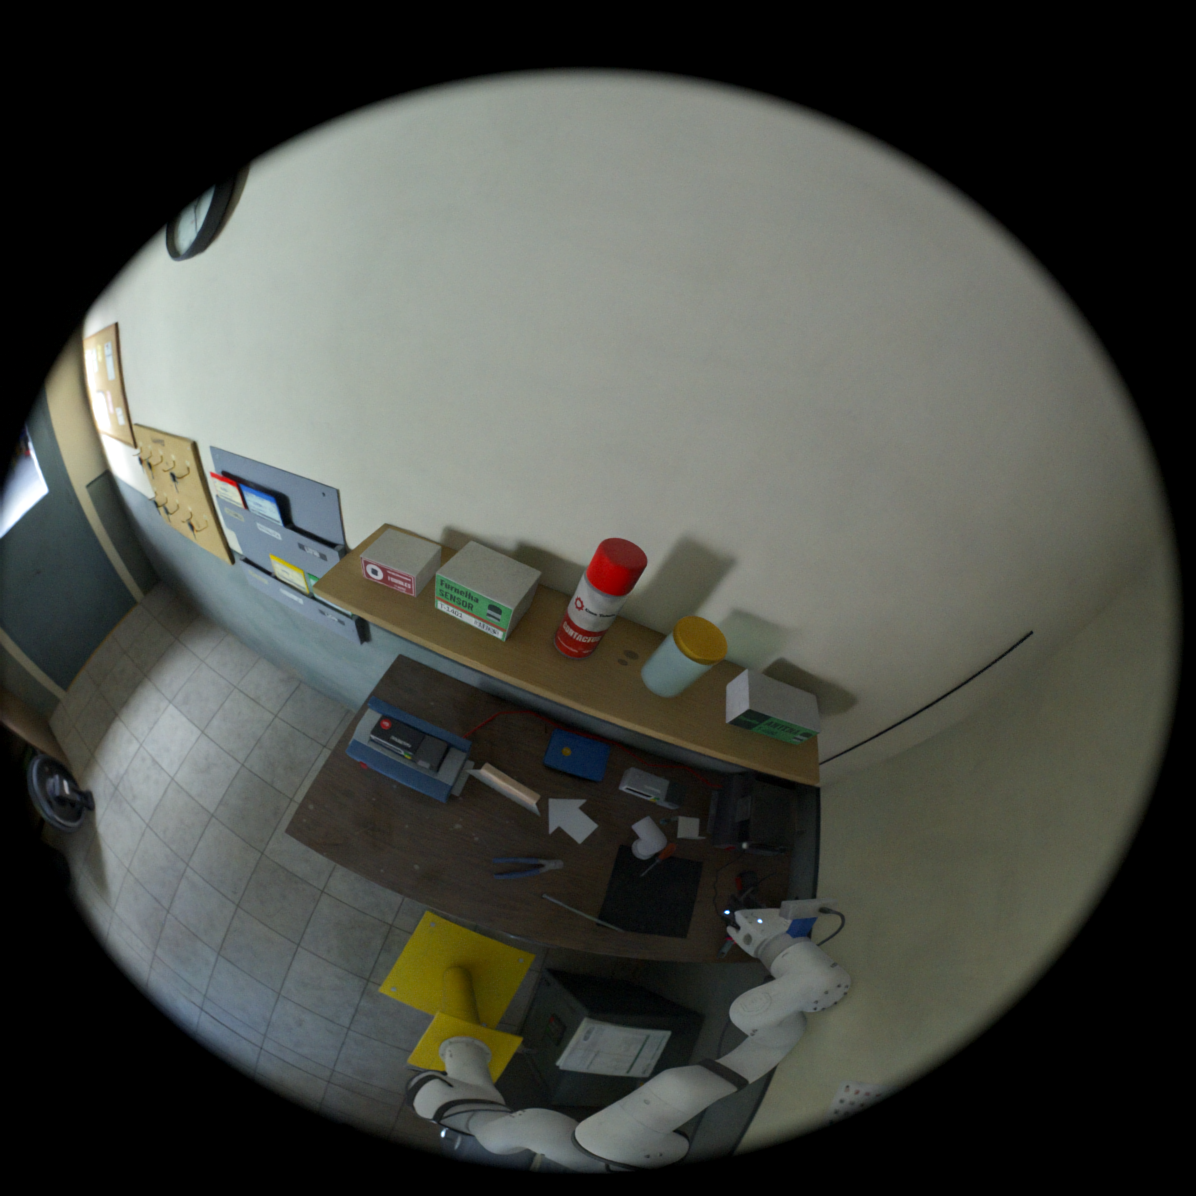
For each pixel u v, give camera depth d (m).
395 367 0.394
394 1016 0.725
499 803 0.800
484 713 0.942
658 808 0.903
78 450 0.513
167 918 0.511
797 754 0.558
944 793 0.541
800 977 0.245
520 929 0.608
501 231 0.238
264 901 0.863
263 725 1.375
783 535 0.452
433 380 0.404
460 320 0.335
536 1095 0.423
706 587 0.553
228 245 0.177
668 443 0.409
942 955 0.271
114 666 1.054
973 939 0.236
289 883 0.976
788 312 0.251
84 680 0.869
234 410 0.475
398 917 1.074
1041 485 0.230
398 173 0.154
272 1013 0.475
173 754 1.040
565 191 0.190
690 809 0.923
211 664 1.415
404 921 1.070
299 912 0.907
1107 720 0.194
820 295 0.222
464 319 0.334
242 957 0.614
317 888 1.019
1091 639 0.277
